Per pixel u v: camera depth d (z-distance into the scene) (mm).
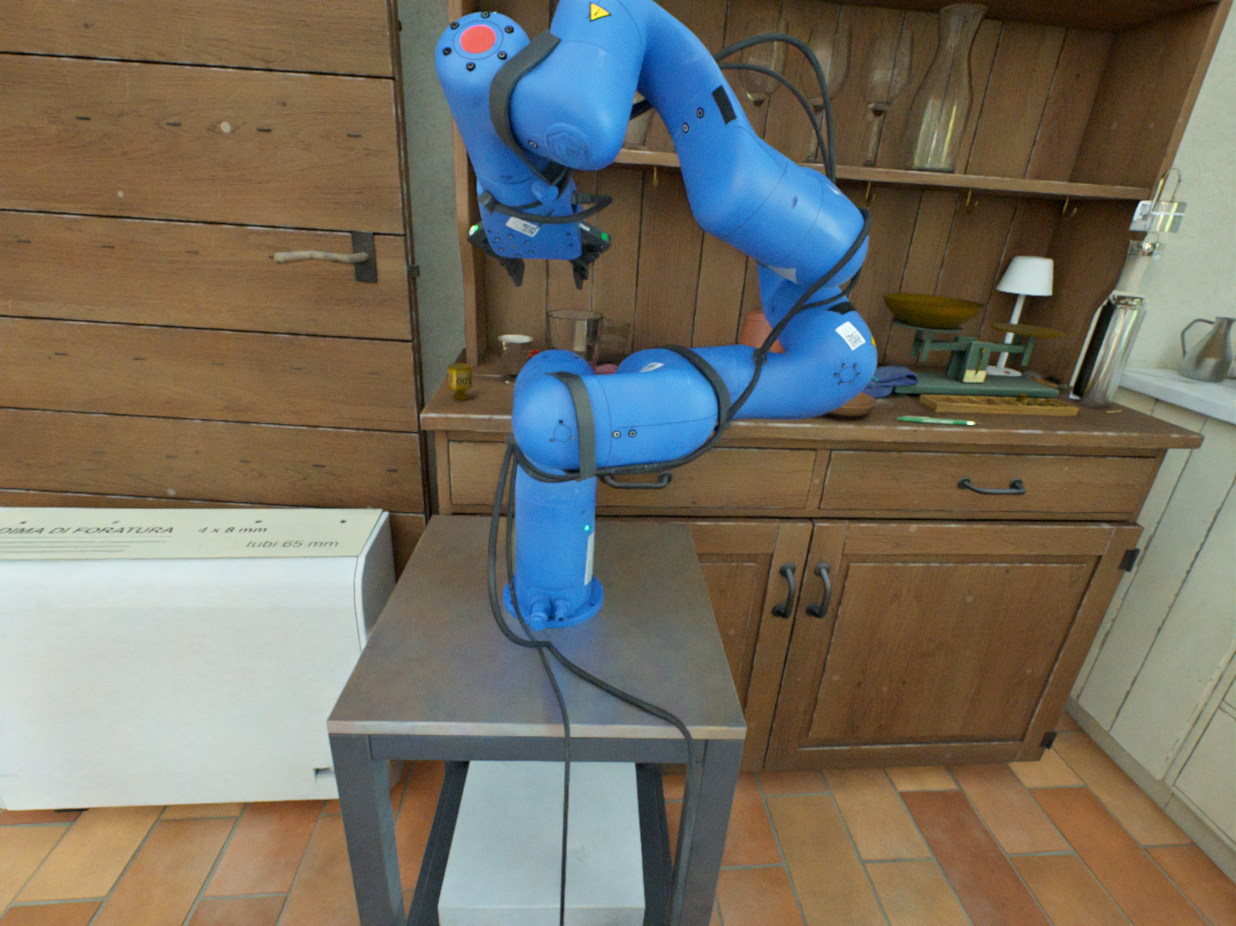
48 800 1149
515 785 981
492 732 591
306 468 1179
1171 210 1044
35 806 1152
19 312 1070
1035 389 1190
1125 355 1141
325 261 1028
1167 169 1096
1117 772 1472
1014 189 1090
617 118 444
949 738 1341
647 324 1332
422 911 895
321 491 1197
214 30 903
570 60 433
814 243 541
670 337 1348
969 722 1318
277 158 968
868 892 1175
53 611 997
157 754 1126
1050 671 1285
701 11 1115
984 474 1092
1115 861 1263
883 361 1417
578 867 866
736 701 633
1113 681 1441
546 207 584
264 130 952
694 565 868
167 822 1219
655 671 666
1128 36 1162
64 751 1105
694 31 1127
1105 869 1246
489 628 716
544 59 442
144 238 1018
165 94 936
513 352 1066
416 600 756
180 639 1038
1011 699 1302
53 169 980
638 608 768
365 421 1139
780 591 1132
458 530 918
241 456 1171
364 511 1193
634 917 832
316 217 1001
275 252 1024
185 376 1110
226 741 1129
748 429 976
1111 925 1146
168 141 961
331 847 1193
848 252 548
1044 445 1084
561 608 704
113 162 974
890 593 1161
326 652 1074
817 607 1150
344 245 1018
